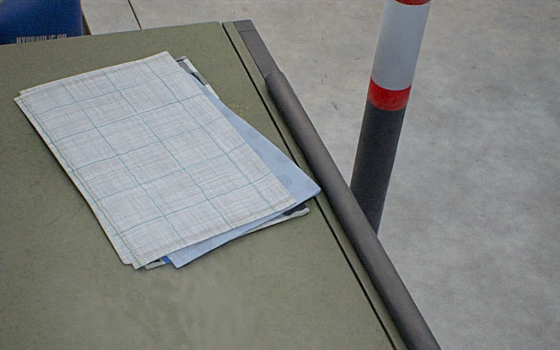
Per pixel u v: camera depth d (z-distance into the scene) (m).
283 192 0.944
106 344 0.813
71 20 1.315
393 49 1.732
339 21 3.363
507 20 3.465
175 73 1.063
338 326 0.849
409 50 1.733
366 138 1.875
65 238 0.892
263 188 0.949
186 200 0.929
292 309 0.858
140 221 0.904
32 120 0.995
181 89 1.044
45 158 0.964
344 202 0.935
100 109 1.012
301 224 0.932
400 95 1.797
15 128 0.991
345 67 3.179
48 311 0.831
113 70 1.062
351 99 3.063
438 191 2.800
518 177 2.875
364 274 0.900
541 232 2.721
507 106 3.112
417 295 2.514
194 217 0.915
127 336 0.821
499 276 2.588
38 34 1.312
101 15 3.257
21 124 0.996
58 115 0.999
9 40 1.310
